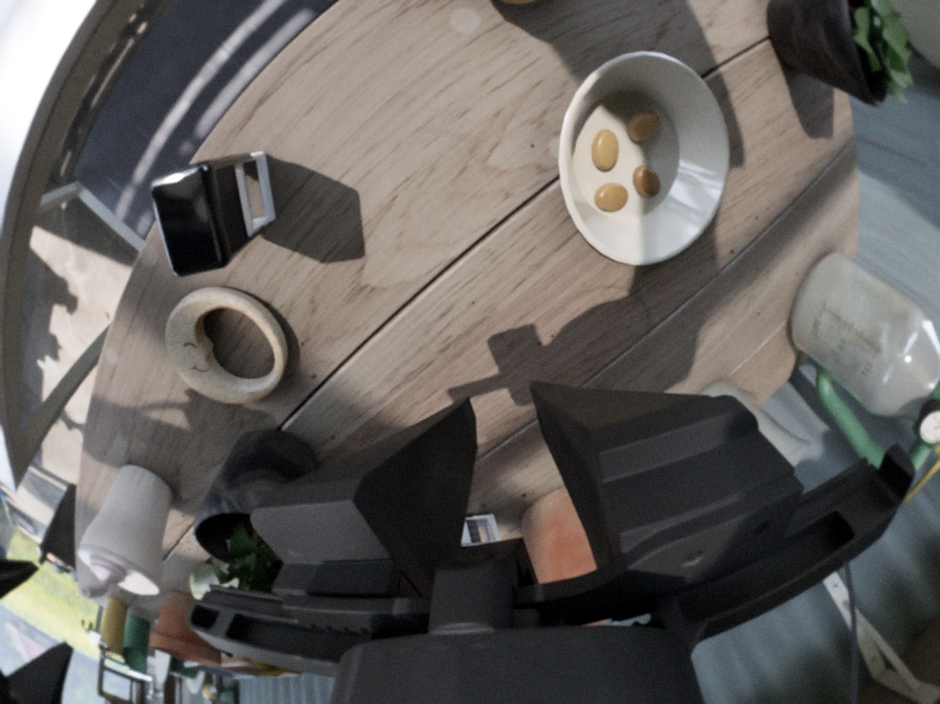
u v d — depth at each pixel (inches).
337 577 2.33
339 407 8.62
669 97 5.34
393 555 2.40
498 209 6.68
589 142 6.01
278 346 6.80
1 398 4.59
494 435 10.52
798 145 6.70
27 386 29.63
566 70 5.22
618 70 4.59
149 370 6.62
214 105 15.68
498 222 6.86
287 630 2.36
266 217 5.44
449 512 3.57
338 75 4.57
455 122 5.53
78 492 8.13
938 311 7.94
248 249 5.91
